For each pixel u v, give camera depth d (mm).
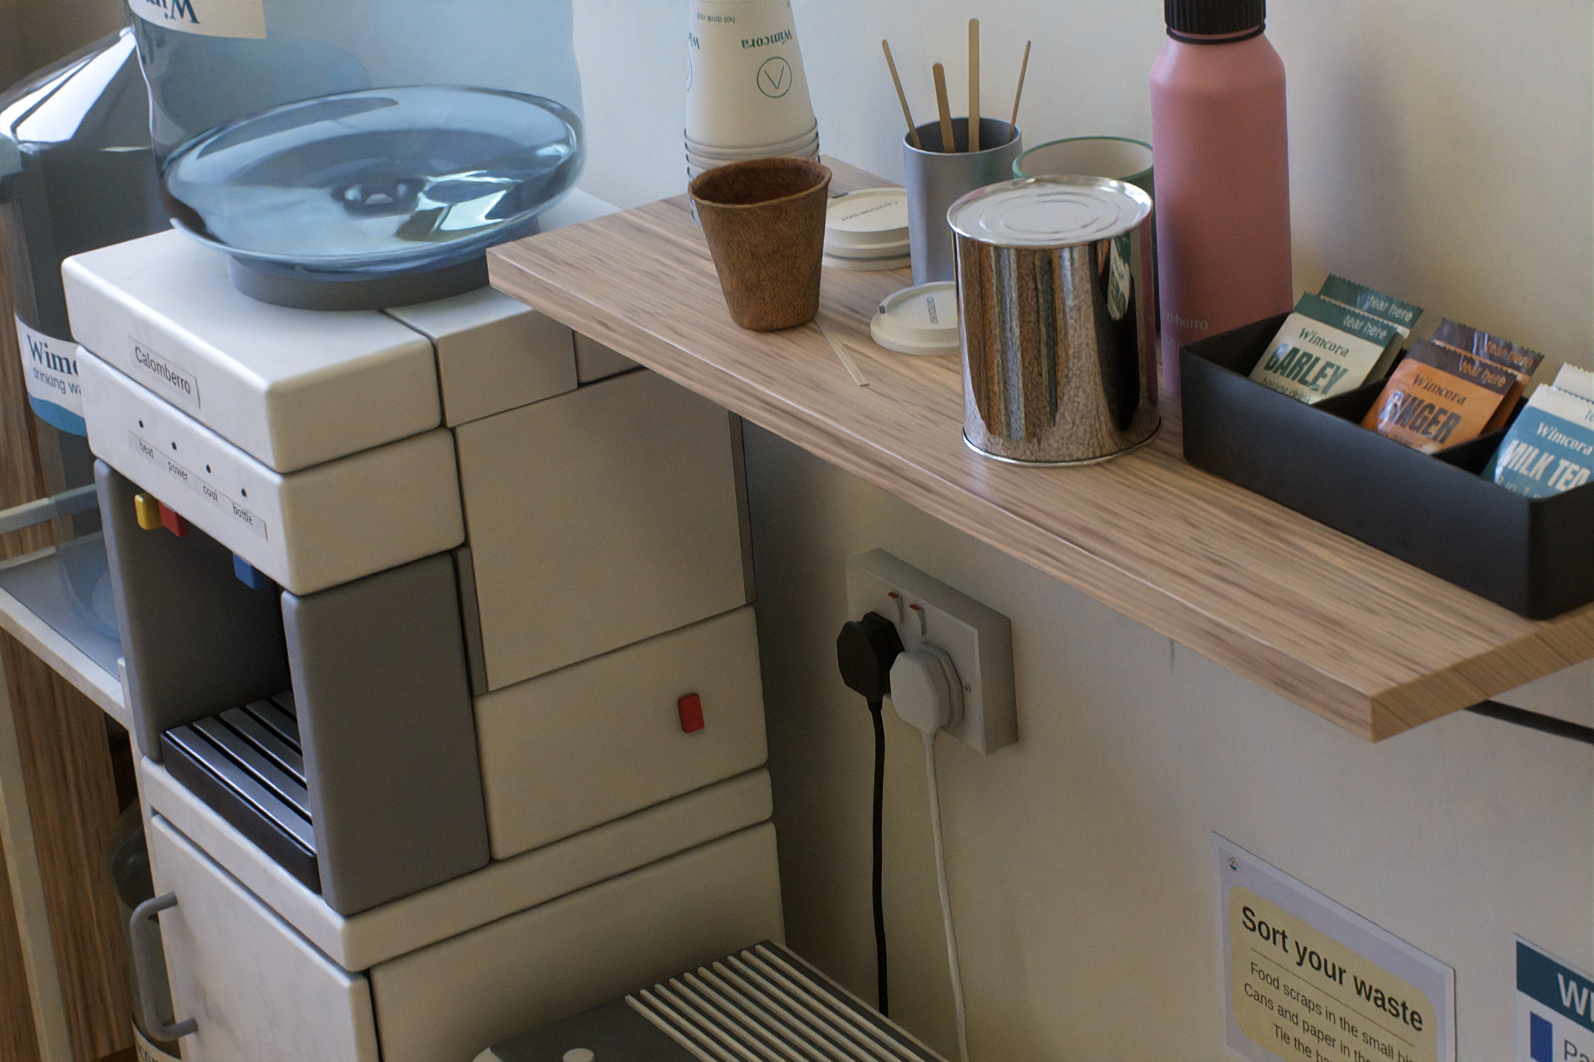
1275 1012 2335
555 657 2542
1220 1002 2382
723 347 2202
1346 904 2245
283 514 2406
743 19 2324
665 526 2558
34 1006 3167
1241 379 1943
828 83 2468
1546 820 2070
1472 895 2142
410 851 2525
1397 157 2021
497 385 2457
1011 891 2557
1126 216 2004
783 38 2339
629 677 2578
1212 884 2355
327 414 2398
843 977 2788
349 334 2439
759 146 2346
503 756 2543
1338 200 2072
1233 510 1948
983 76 2320
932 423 2079
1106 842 2443
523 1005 2610
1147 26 2170
